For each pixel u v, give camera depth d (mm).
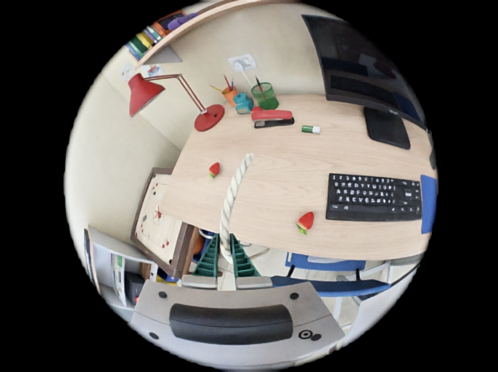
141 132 1093
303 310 70
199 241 1102
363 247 301
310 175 439
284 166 482
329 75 323
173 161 1474
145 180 1201
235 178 195
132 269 979
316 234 369
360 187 351
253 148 555
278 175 477
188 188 598
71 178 436
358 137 420
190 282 95
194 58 542
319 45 243
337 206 359
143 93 303
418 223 220
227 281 1114
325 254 338
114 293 597
